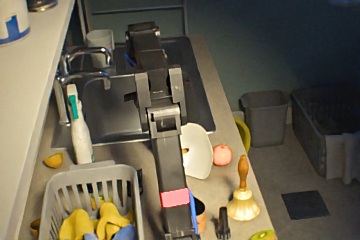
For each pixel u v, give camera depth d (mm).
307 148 2877
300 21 2882
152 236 1181
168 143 955
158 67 941
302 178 2744
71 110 1321
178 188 967
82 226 1136
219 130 1546
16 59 728
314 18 2880
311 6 2840
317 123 3050
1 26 754
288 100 2913
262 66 3011
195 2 2772
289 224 2451
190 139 1382
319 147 2655
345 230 2384
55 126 1626
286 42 2943
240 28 2874
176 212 972
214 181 1339
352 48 3000
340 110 3130
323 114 3132
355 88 2995
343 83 3120
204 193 1300
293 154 2936
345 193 2611
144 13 2779
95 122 1954
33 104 607
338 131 2962
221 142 1491
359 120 3192
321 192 2633
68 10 911
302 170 2803
